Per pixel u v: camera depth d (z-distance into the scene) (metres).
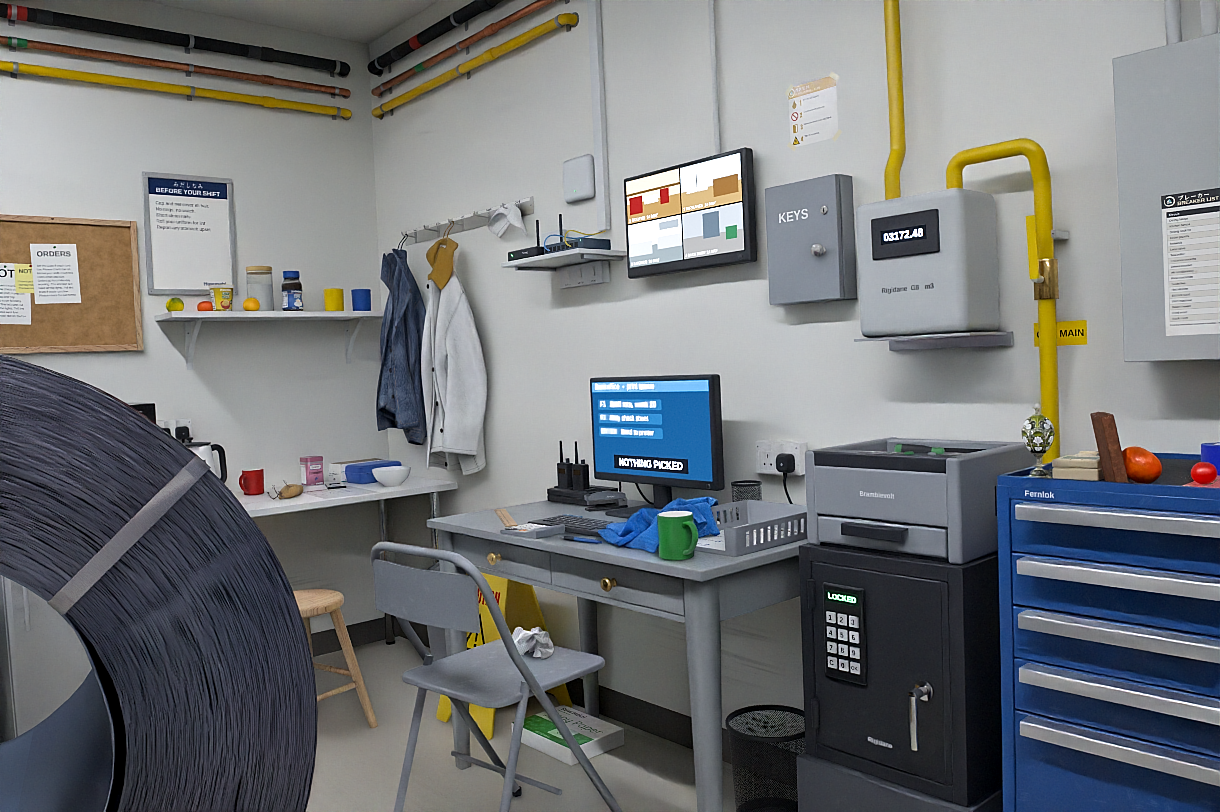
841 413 2.346
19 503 1.274
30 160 3.229
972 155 1.934
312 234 3.917
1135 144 1.673
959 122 2.065
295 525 3.862
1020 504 1.534
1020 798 1.584
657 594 2.065
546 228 3.205
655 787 2.566
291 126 3.857
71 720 1.986
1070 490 1.496
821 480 1.982
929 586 1.788
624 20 2.856
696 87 2.650
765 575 2.102
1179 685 1.385
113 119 3.407
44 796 1.687
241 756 1.414
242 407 3.721
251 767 1.426
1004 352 2.019
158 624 1.359
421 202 3.818
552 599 3.299
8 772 1.914
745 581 2.057
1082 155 1.870
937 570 1.771
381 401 3.778
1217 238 1.582
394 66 3.926
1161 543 1.396
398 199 3.959
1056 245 1.921
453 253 3.466
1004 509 1.582
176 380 3.555
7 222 3.169
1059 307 1.924
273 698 1.437
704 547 2.089
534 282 3.273
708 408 2.446
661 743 2.864
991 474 1.827
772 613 2.550
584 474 2.902
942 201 1.924
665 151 2.757
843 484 1.941
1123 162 1.690
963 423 2.100
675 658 2.846
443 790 2.603
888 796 1.855
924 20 2.112
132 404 3.068
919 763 1.823
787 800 2.225
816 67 2.341
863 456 1.903
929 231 1.941
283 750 1.444
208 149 3.635
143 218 3.478
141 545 1.347
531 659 2.296
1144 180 1.665
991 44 1.997
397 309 3.748
